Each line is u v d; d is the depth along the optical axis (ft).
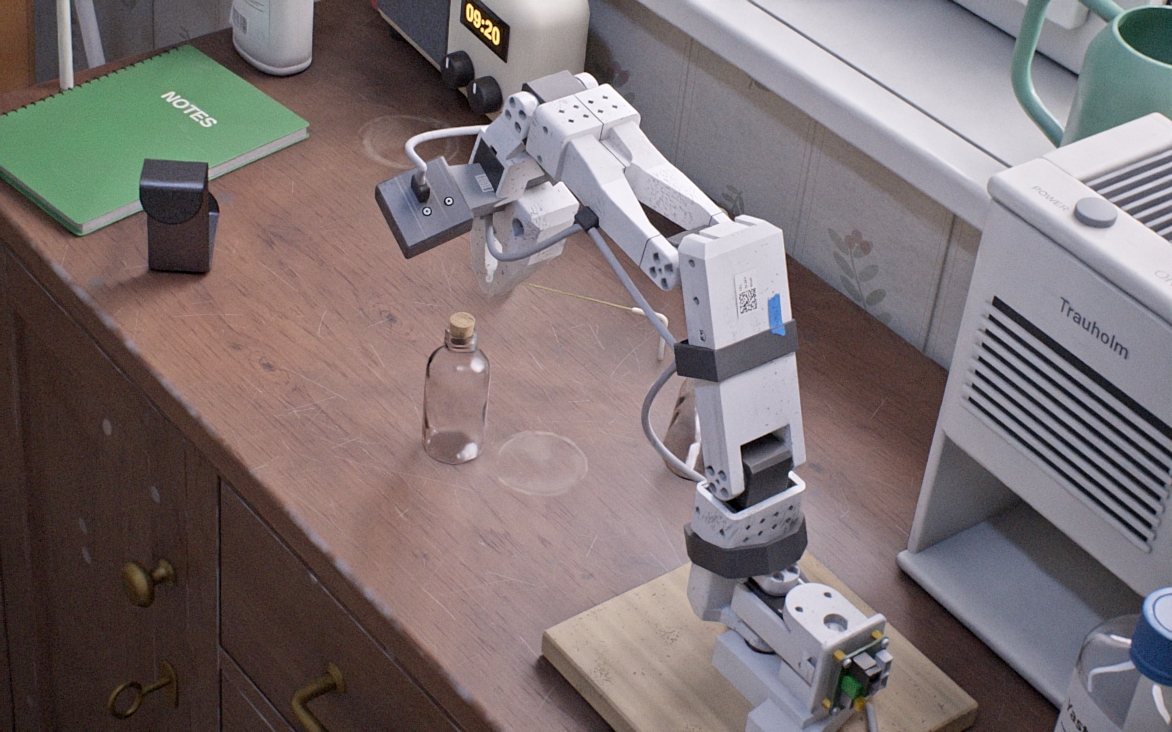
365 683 4.467
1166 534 3.718
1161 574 3.757
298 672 4.715
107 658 5.656
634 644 4.077
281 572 4.626
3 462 5.820
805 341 4.981
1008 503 4.488
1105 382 3.735
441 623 4.163
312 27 5.724
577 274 5.115
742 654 3.982
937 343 5.023
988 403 3.987
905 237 5.000
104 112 5.428
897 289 5.075
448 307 4.969
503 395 4.732
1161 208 3.812
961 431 4.080
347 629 4.456
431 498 4.446
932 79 4.945
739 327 3.759
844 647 3.781
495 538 4.367
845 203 5.126
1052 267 3.766
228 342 4.797
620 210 3.854
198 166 4.762
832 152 5.109
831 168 5.128
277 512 4.415
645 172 3.946
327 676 4.551
